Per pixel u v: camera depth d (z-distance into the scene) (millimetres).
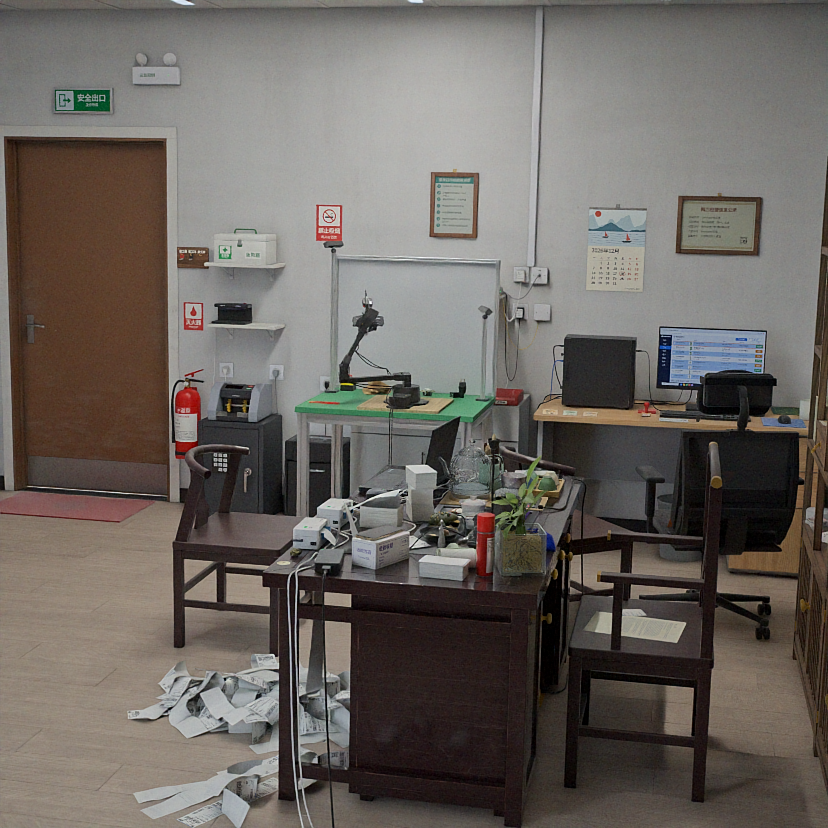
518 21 6931
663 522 5661
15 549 6679
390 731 3924
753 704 4827
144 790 4038
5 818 3842
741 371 5381
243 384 7359
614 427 7055
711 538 3901
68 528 7110
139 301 7713
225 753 4315
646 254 6979
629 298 7033
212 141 7377
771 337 6912
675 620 4314
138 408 7818
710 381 5316
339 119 7209
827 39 6632
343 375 6162
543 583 3807
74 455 7952
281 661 3921
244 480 7211
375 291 6680
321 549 3962
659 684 4535
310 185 7299
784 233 6818
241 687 4665
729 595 5756
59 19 7453
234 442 7244
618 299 7046
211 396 7295
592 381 6755
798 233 6804
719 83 6771
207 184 7421
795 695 4924
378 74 7127
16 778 4102
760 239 6847
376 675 3905
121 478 7910
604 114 6913
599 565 6606
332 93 7195
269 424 7293
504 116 7022
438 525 4319
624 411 6695
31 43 7509
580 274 7067
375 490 4751
